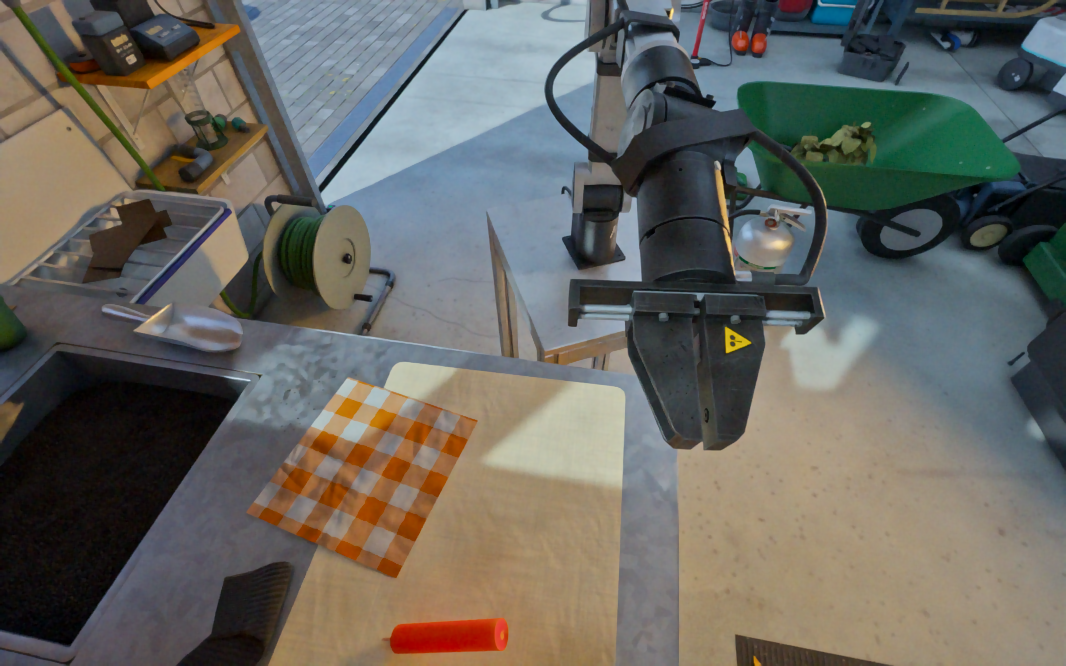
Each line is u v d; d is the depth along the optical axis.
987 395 1.680
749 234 1.629
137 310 0.778
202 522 0.564
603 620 0.498
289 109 3.025
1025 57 3.042
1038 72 3.367
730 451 1.547
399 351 0.724
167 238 1.184
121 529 0.622
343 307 1.794
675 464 0.609
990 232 2.088
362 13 4.130
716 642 1.215
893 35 3.546
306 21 4.009
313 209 1.831
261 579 0.517
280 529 0.559
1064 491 1.463
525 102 3.083
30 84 1.096
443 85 3.240
